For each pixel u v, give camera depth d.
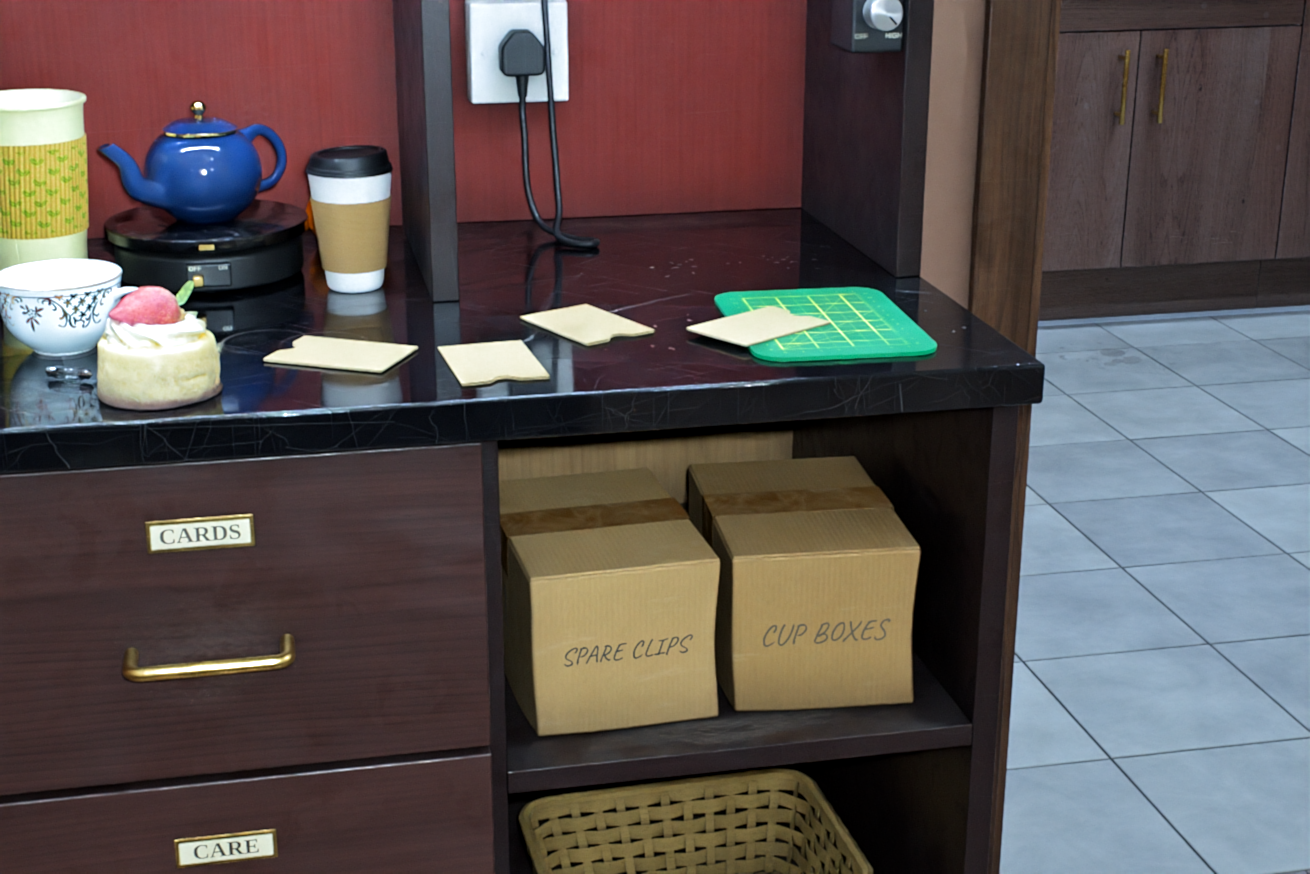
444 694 1.288
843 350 1.305
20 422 1.165
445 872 1.333
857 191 1.595
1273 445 3.699
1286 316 4.602
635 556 1.381
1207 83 4.336
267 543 1.226
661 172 1.726
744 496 1.498
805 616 1.403
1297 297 4.641
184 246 1.433
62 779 1.249
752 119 1.728
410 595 1.259
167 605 1.225
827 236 1.653
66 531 1.195
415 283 1.494
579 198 1.717
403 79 1.567
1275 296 4.627
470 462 1.237
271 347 1.322
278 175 1.540
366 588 1.250
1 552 1.191
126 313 1.190
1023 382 1.288
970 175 1.809
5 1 1.562
